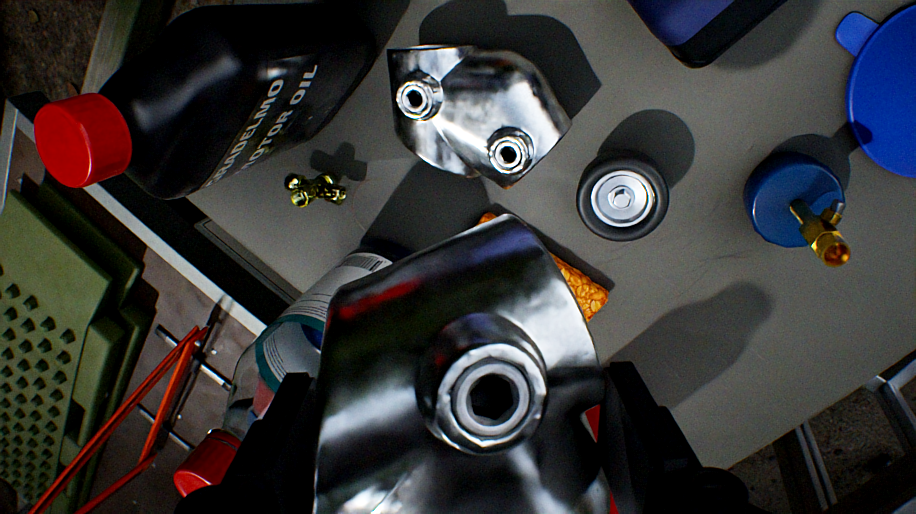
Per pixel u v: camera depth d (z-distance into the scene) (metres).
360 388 0.114
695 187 0.364
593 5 0.332
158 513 1.069
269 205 0.468
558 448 0.126
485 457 0.119
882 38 0.284
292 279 0.498
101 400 0.819
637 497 0.111
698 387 0.431
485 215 0.403
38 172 0.722
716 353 0.414
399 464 0.116
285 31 0.282
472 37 0.361
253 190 0.466
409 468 0.117
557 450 0.126
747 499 0.093
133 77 0.227
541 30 0.347
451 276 0.125
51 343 0.755
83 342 0.729
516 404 0.109
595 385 0.127
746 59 0.321
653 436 0.108
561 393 0.123
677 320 0.411
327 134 0.423
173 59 0.232
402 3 0.363
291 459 0.114
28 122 0.685
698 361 0.421
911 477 0.441
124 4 1.128
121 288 0.740
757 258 0.373
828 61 0.308
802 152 0.335
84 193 0.711
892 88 0.280
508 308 0.120
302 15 0.309
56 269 0.690
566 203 0.394
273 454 0.106
